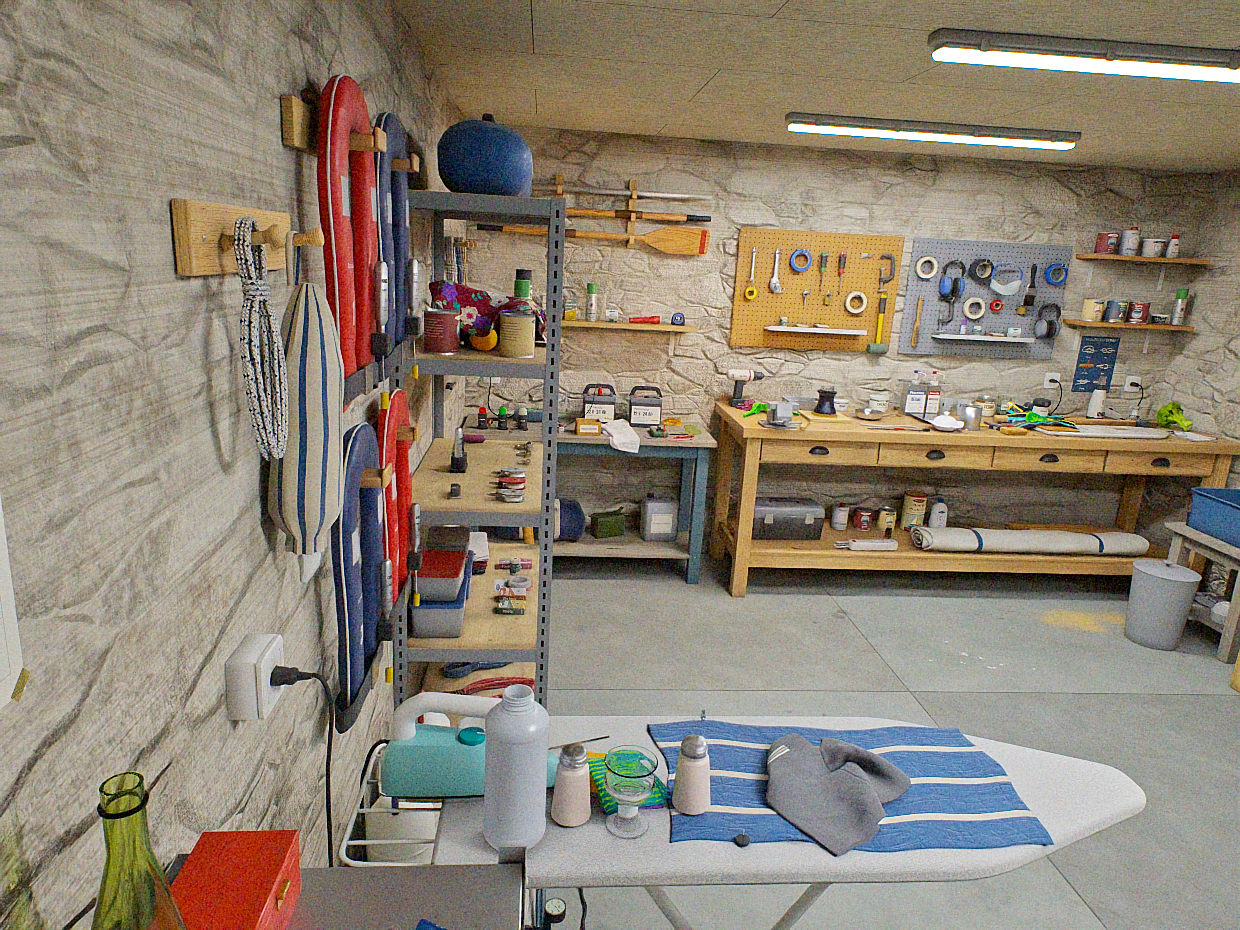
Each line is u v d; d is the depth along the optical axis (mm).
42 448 668
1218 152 3798
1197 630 4125
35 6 646
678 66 2636
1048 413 4537
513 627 2549
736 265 4378
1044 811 1261
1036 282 4524
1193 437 4275
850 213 4361
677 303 4402
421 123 2612
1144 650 3865
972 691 3388
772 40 2267
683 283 4378
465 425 4160
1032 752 1414
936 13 1956
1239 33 2006
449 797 1200
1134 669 3670
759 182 4279
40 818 685
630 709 3101
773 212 4324
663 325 4272
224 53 1017
